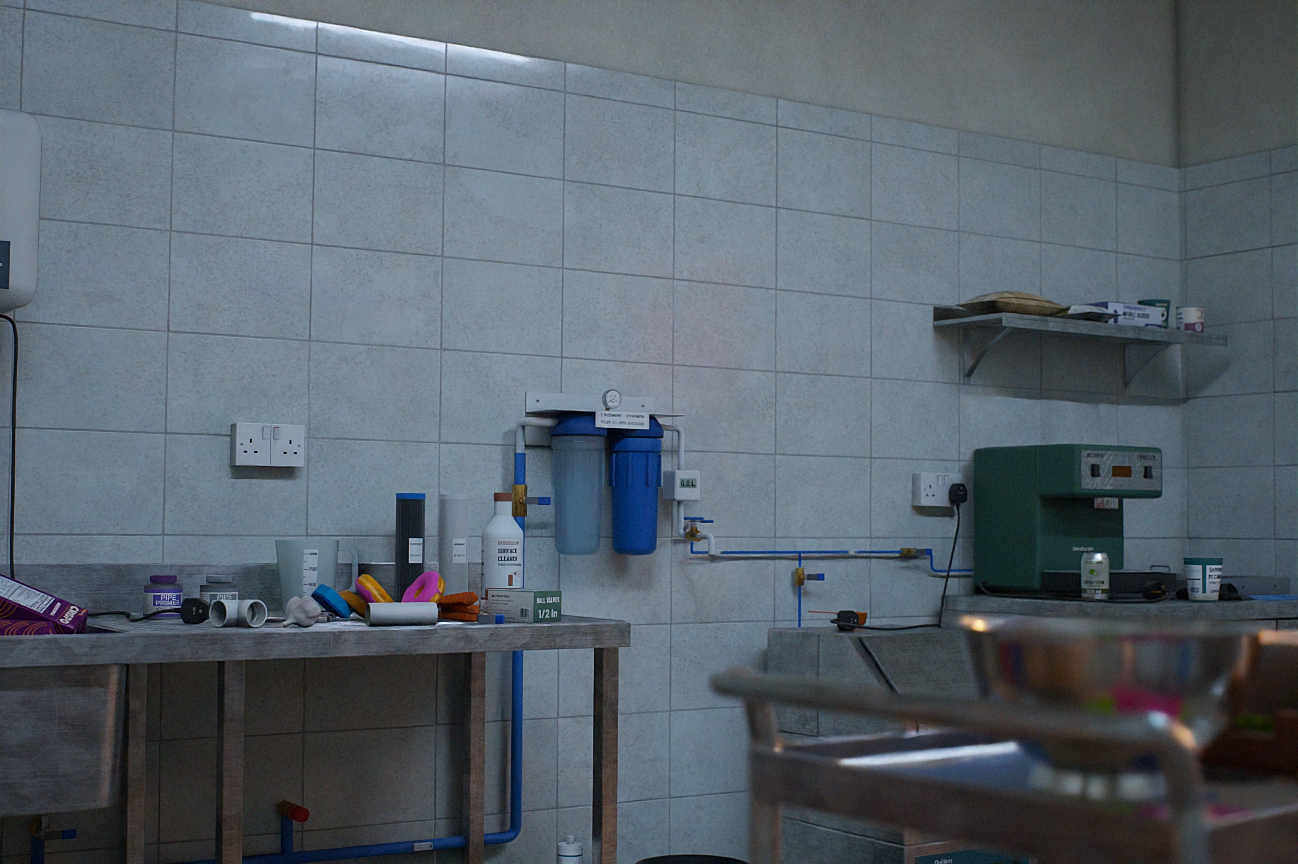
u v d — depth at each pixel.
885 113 4.579
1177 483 5.119
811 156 4.427
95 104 3.457
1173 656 1.244
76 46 3.440
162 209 3.523
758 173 4.335
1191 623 1.428
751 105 4.331
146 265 3.501
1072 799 1.292
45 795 2.795
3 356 3.344
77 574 3.386
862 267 4.503
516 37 3.992
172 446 3.517
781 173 4.373
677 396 4.179
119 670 2.867
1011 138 4.823
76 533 3.406
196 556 3.534
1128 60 5.093
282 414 3.645
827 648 4.024
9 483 3.343
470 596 3.384
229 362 3.587
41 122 3.398
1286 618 4.302
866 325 4.502
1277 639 1.702
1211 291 5.060
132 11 3.503
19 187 3.108
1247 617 4.158
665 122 4.191
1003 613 4.369
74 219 3.426
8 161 3.099
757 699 1.321
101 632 3.041
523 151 3.978
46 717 2.796
